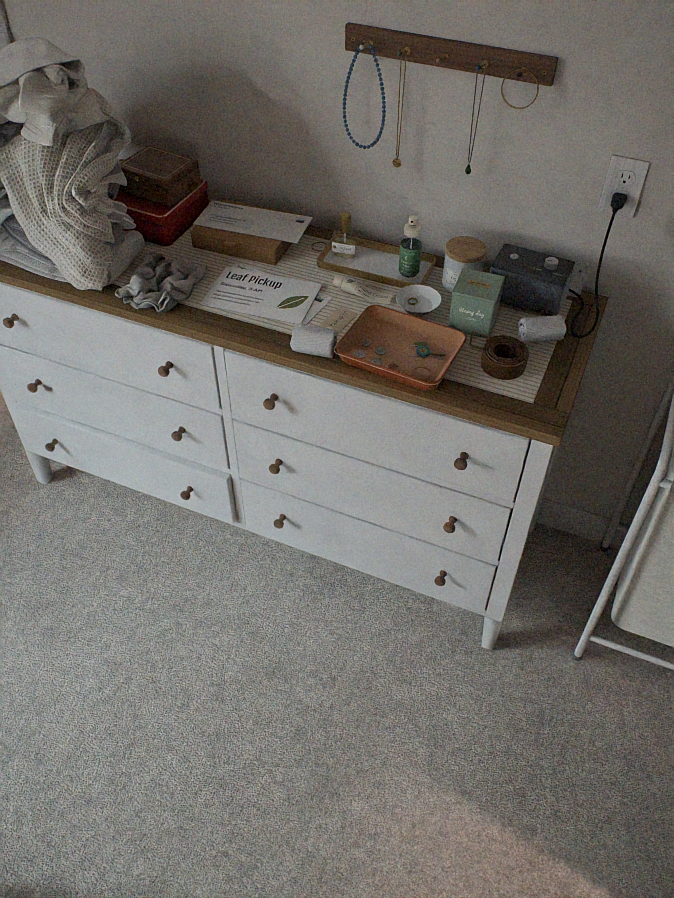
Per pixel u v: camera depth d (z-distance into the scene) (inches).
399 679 74.82
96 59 70.44
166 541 85.45
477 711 72.74
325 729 71.50
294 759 69.66
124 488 90.42
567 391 57.45
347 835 65.44
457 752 70.17
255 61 64.50
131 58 68.95
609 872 63.69
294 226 69.05
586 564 83.79
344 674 75.13
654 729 71.70
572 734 71.34
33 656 76.18
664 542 62.60
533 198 62.91
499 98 58.72
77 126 58.65
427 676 75.05
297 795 67.58
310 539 76.11
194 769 69.01
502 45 56.15
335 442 64.88
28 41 58.31
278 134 68.21
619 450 76.70
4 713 72.32
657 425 71.11
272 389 63.56
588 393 73.60
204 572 82.79
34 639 77.41
